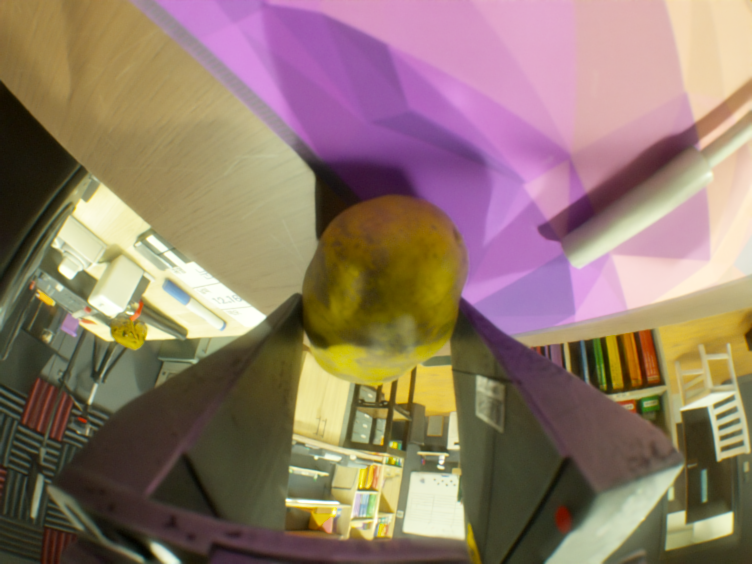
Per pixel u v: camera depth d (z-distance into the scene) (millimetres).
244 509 53
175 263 355
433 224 64
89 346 1504
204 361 62
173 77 60
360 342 78
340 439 2714
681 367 2113
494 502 57
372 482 3486
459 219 84
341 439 2726
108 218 319
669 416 788
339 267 66
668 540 3548
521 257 92
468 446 78
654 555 1786
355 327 74
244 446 57
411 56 51
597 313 109
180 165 85
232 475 50
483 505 63
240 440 55
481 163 68
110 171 89
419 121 62
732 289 82
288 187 88
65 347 1356
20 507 758
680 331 1612
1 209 102
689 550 1531
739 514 1333
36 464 705
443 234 64
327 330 83
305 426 2368
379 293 66
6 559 517
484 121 59
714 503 2281
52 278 409
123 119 70
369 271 63
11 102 98
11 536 625
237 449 54
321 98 61
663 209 53
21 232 116
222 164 83
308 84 58
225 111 69
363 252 63
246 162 82
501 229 84
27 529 737
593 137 55
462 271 69
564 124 55
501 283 104
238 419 55
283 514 75
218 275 138
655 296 93
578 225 76
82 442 1285
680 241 69
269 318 83
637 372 958
